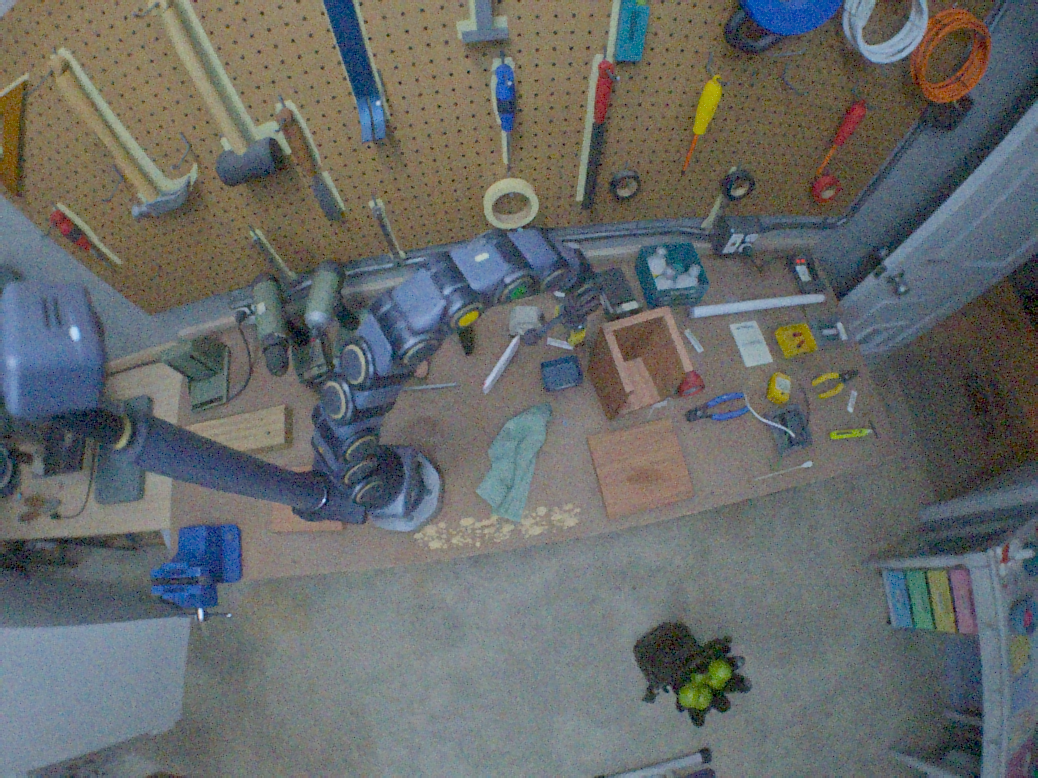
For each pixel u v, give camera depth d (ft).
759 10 1.220
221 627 4.891
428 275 1.155
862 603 5.017
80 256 1.836
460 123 1.899
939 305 4.099
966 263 3.114
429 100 1.736
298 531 2.545
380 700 4.685
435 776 4.357
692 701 3.176
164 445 0.980
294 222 2.261
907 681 4.542
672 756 4.439
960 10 0.970
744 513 5.510
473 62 1.587
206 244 2.191
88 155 1.305
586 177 2.280
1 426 1.558
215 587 2.324
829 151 2.260
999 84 1.461
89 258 1.887
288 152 1.800
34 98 0.864
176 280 2.382
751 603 5.098
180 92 1.277
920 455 5.757
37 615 2.587
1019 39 1.041
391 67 1.527
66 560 4.761
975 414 5.995
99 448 2.823
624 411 2.815
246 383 2.923
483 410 2.883
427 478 2.565
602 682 4.803
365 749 4.445
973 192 2.052
